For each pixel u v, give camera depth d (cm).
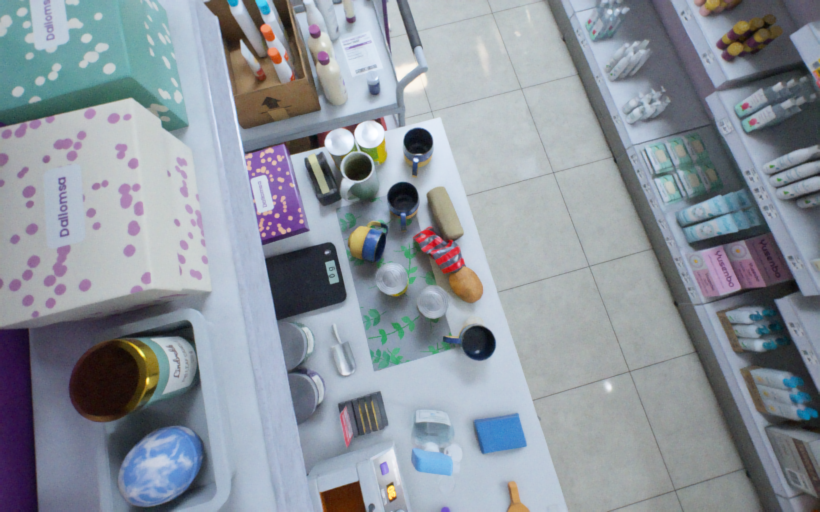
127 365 25.2
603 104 179.5
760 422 140.0
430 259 82.1
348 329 79.1
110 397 24.8
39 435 31.5
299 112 92.9
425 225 83.8
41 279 25.8
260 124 93.4
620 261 172.5
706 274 145.4
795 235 115.3
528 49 196.9
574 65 194.7
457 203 84.8
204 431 31.2
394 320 79.3
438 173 86.4
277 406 33.5
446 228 77.7
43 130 28.2
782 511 137.4
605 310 167.8
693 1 127.9
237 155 40.2
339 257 82.4
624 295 169.2
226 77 43.2
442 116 189.0
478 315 79.5
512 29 199.6
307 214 84.6
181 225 31.6
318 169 79.6
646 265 172.0
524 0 203.5
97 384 25.0
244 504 30.3
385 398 76.1
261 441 31.2
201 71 38.6
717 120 128.1
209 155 36.8
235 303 33.7
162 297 30.9
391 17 201.9
